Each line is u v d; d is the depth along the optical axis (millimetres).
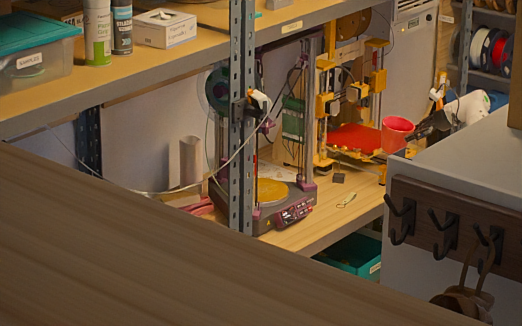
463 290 1672
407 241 1790
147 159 3934
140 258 242
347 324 220
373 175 4165
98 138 3659
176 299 227
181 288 231
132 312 222
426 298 1824
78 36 3103
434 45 5222
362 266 4004
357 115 4401
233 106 3193
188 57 3015
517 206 1674
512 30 5233
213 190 3896
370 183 4103
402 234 1774
